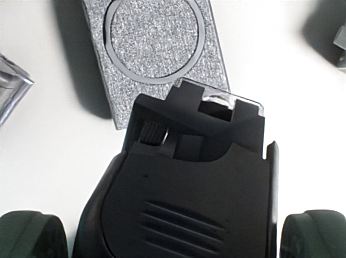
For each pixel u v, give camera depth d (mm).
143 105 121
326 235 80
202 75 296
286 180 333
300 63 322
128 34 287
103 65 288
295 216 87
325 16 320
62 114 309
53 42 302
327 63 325
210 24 292
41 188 314
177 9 289
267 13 315
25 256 76
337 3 320
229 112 136
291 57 321
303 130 329
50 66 304
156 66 292
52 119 309
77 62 306
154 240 78
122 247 75
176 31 290
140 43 289
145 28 288
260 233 87
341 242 78
